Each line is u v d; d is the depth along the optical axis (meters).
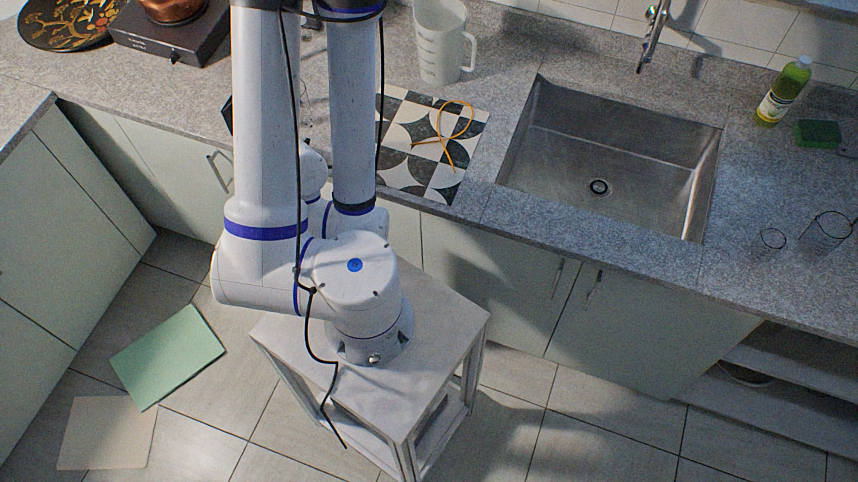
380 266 1.160
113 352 2.247
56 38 1.750
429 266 1.827
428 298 1.438
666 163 1.798
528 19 1.708
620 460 2.046
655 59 1.668
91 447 2.082
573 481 2.016
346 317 1.182
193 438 2.097
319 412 1.983
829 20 1.436
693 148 1.719
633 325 1.680
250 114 1.082
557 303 1.732
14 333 1.848
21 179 1.709
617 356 1.880
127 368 2.184
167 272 2.401
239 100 1.083
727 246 1.426
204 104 1.651
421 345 1.383
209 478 2.034
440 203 1.492
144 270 2.406
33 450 2.083
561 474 2.027
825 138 1.532
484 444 2.076
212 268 1.183
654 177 1.775
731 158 1.546
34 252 1.828
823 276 1.387
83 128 1.892
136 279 2.388
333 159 1.233
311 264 1.170
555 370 2.196
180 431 2.108
